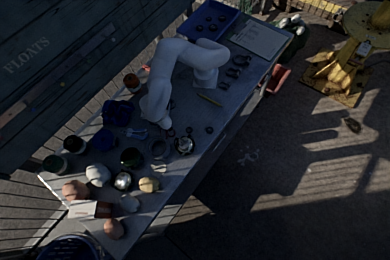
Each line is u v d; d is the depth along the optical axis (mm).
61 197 1003
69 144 991
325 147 1876
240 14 1405
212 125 1092
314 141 1907
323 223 1637
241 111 1831
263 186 1785
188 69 1252
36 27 753
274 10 2621
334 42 2344
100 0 883
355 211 1653
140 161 1003
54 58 866
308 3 2339
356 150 1844
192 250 1635
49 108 963
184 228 1703
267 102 2106
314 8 2341
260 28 1332
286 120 2012
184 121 1114
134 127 1124
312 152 1868
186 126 1102
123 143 1091
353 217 1637
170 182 991
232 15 1392
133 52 1192
